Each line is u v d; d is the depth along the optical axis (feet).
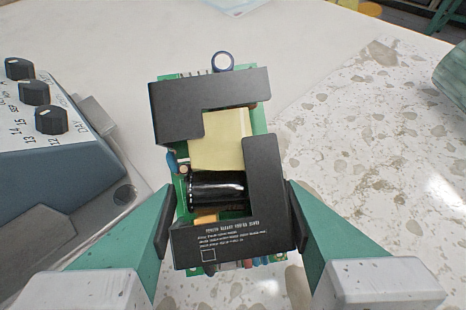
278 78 0.819
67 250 0.522
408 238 0.496
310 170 0.602
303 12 1.060
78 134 0.491
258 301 0.452
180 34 1.023
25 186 0.446
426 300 0.190
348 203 0.548
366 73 0.793
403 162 0.597
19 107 0.492
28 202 0.470
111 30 1.083
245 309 0.446
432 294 0.190
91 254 0.234
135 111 0.775
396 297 0.189
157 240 0.266
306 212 0.289
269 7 1.106
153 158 0.665
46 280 0.199
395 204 0.539
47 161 0.445
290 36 0.959
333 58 0.862
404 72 0.784
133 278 0.204
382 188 0.562
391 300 0.189
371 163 0.602
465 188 0.549
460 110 0.678
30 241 0.521
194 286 0.473
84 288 0.193
